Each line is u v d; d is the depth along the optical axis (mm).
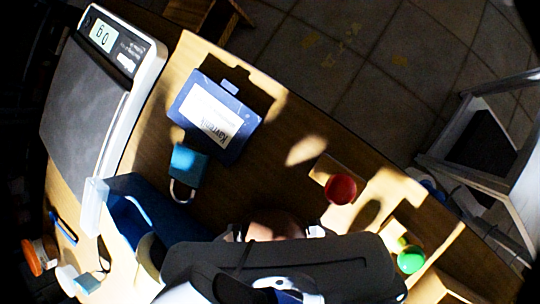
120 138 318
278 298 105
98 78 294
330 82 1138
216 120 293
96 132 301
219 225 324
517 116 899
